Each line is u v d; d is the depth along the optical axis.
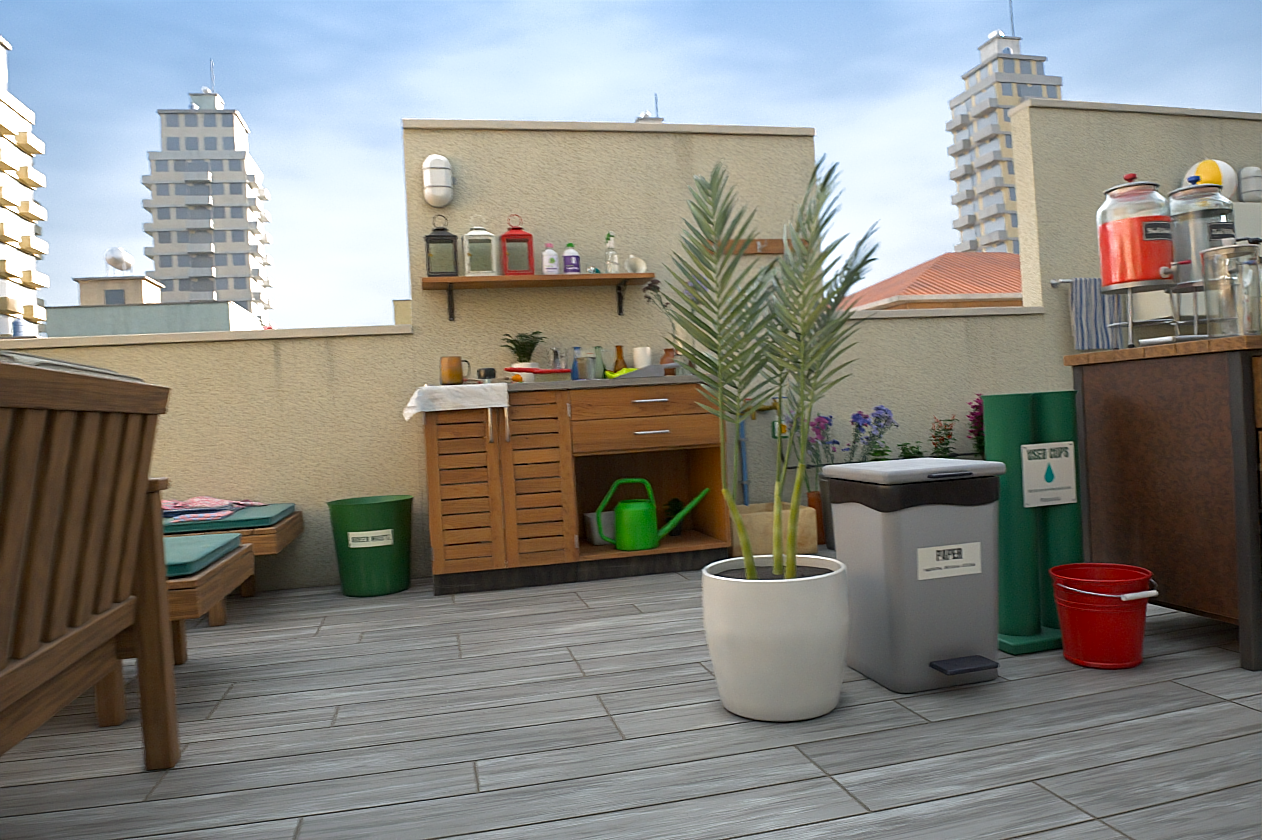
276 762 1.667
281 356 3.565
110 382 1.332
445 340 3.718
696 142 3.985
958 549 1.880
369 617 2.945
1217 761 1.406
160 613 1.652
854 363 4.153
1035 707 1.727
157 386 1.567
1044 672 1.941
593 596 3.099
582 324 3.854
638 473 3.893
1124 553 2.189
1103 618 1.914
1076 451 2.184
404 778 1.564
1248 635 1.838
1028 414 2.151
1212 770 1.374
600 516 3.465
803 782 1.455
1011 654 2.096
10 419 1.123
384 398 3.658
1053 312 4.415
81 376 1.216
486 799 1.459
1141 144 4.560
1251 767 1.371
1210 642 2.066
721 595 1.769
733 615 1.744
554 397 3.314
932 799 1.358
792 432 1.946
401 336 3.676
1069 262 4.441
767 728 1.716
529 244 3.634
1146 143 4.568
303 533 3.577
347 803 1.466
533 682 2.114
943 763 1.491
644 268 3.781
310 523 3.584
